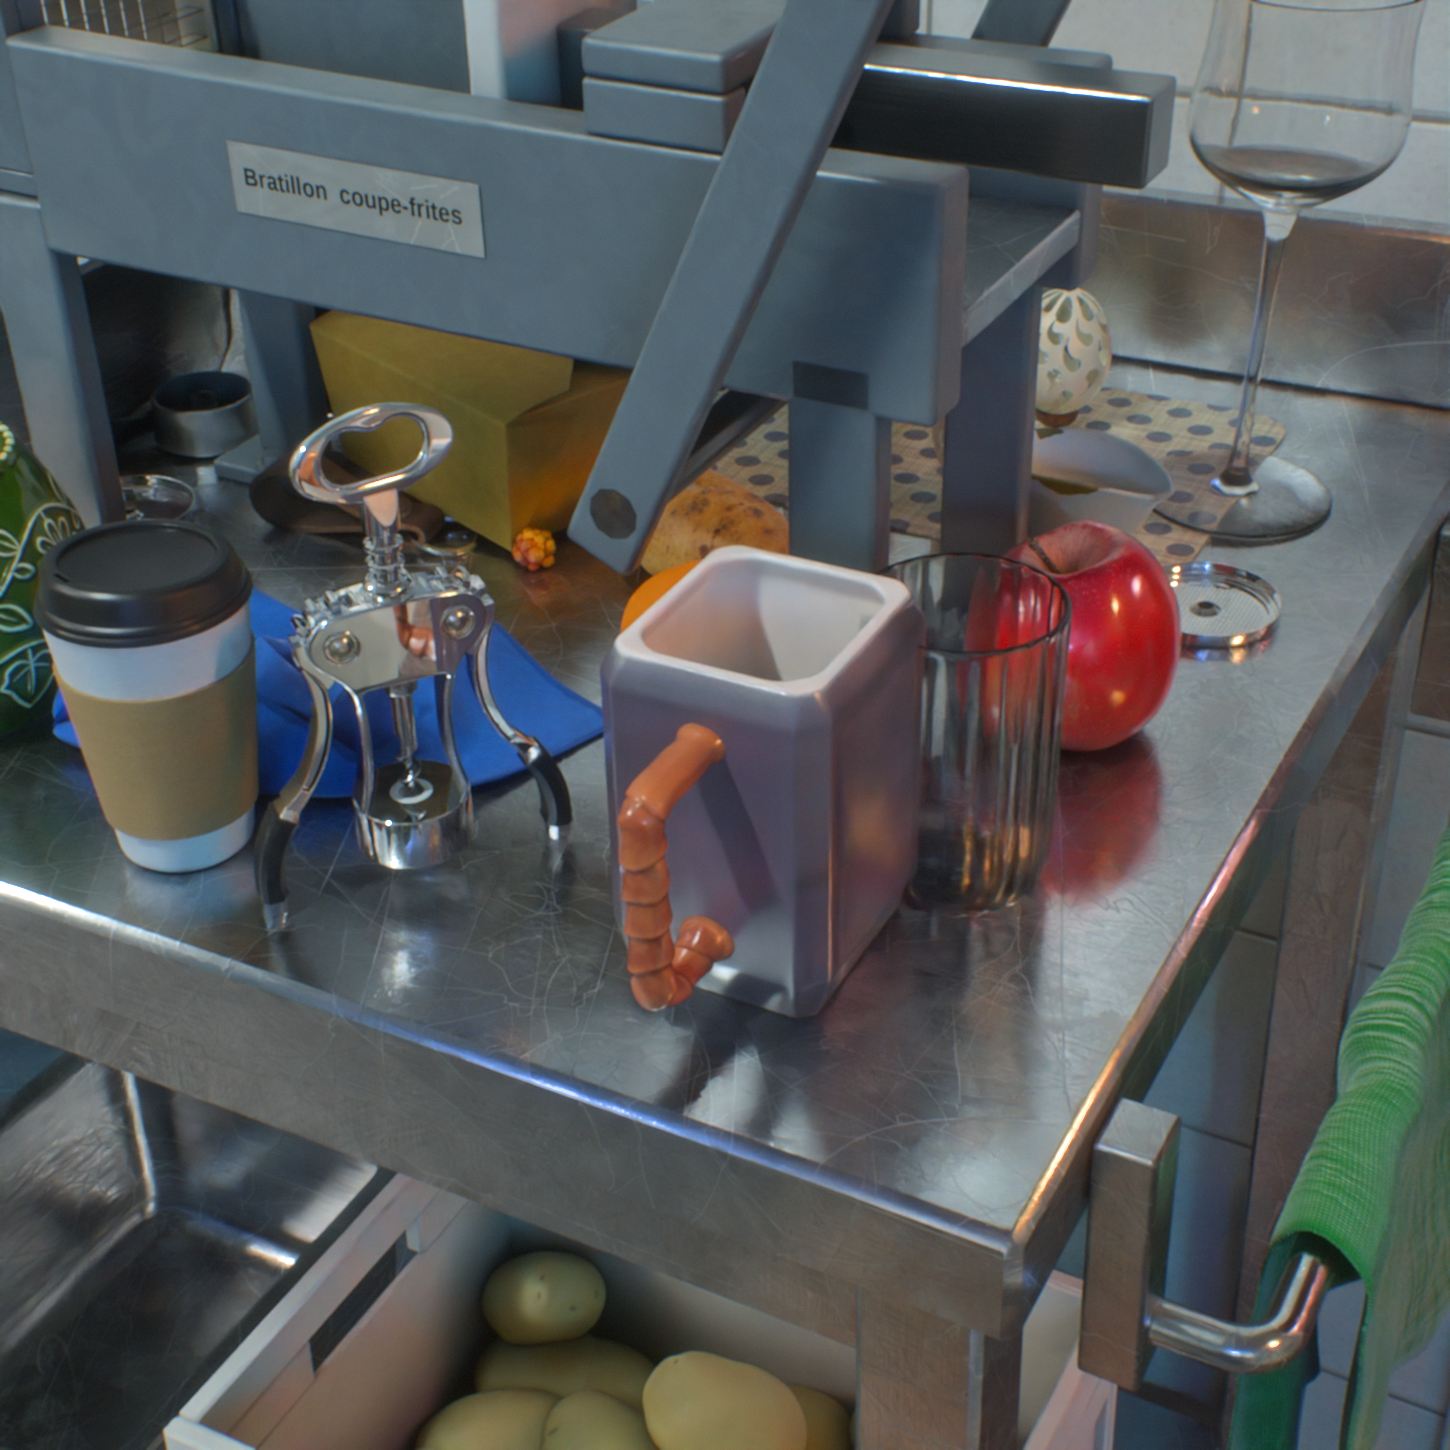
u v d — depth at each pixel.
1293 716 0.817
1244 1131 1.320
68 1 0.849
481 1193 0.737
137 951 0.723
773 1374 1.357
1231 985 1.274
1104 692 0.766
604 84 0.684
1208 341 1.069
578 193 0.706
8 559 0.788
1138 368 1.086
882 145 0.716
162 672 0.697
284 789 0.715
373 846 0.724
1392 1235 0.712
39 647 0.802
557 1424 1.313
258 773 0.775
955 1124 0.637
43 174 0.811
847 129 0.719
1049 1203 0.617
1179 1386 1.443
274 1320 1.200
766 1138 0.633
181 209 0.788
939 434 1.025
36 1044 1.740
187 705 0.706
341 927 0.721
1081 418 1.036
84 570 0.703
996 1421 0.682
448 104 0.723
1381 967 1.221
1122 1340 0.675
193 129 0.769
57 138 0.800
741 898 0.655
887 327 0.676
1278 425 1.023
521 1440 1.320
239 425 1.021
